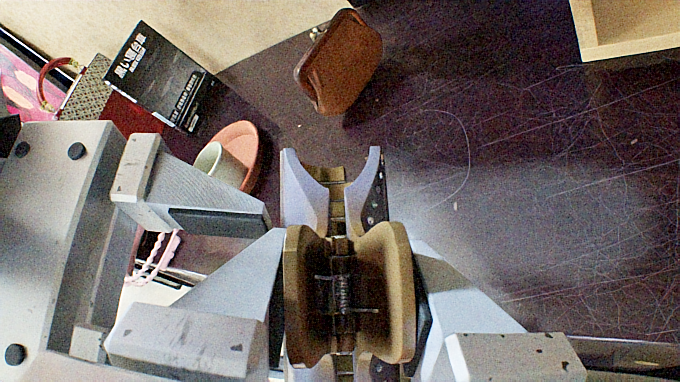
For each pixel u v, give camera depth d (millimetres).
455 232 264
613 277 183
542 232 223
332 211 124
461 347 54
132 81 566
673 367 522
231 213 103
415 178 308
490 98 294
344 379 109
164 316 54
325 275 88
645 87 210
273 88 539
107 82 538
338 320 87
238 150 511
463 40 343
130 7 599
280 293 71
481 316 66
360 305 86
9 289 83
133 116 746
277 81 541
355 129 383
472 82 314
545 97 261
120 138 114
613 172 207
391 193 317
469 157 284
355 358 86
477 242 250
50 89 853
